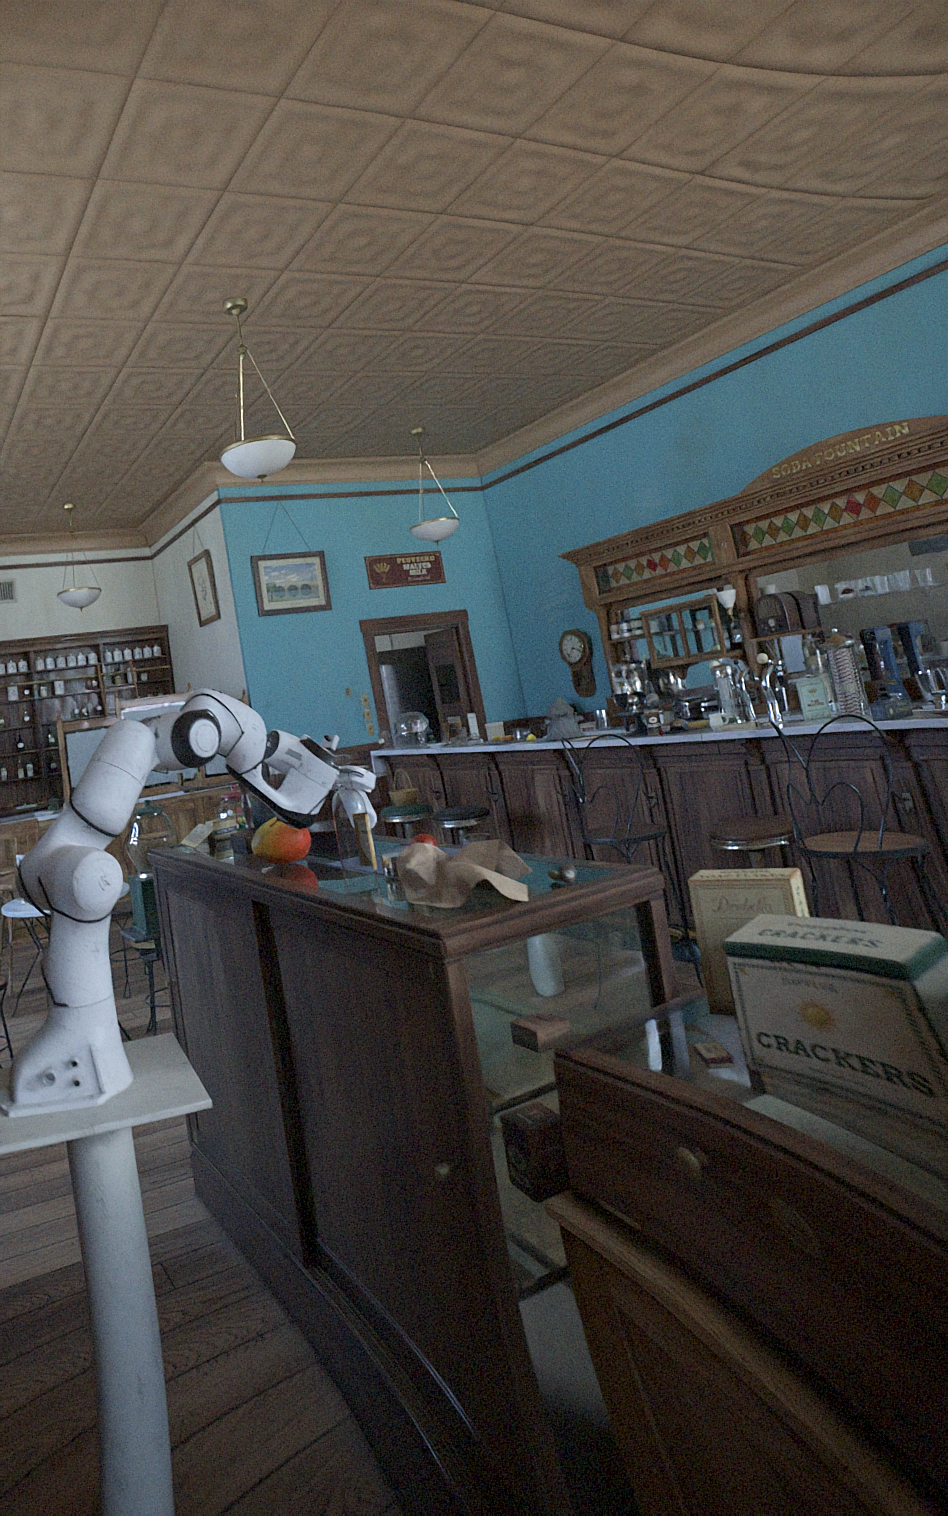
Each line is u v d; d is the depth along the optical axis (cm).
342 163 381.0
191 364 568.5
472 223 444.6
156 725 160.4
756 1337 102.1
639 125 375.6
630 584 737.3
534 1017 154.0
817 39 342.2
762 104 372.7
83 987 137.0
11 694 907.4
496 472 887.7
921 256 512.0
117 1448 127.3
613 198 435.0
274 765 188.1
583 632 791.1
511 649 883.4
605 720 726.1
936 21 355.0
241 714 168.8
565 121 368.0
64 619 960.5
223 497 800.6
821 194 457.2
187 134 346.7
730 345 627.0
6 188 365.1
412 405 713.7
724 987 127.3
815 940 105.7
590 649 789.6
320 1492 160.9
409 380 655.8
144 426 667.3
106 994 139.4
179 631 939.7
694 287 554.8
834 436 540.1
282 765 187.8
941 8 351.4
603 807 440.7
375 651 831.2
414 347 595.9
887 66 369.6
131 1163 136.0
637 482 725.1
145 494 856.3
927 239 506.8
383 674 978.6
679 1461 113.7
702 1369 106.2
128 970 540.2
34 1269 230.2
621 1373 117.7
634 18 310.3
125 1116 125.4
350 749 795.0
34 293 452.9
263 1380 181.1
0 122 323.7
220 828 273.2
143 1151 294.8
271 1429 171.1
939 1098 95.9
